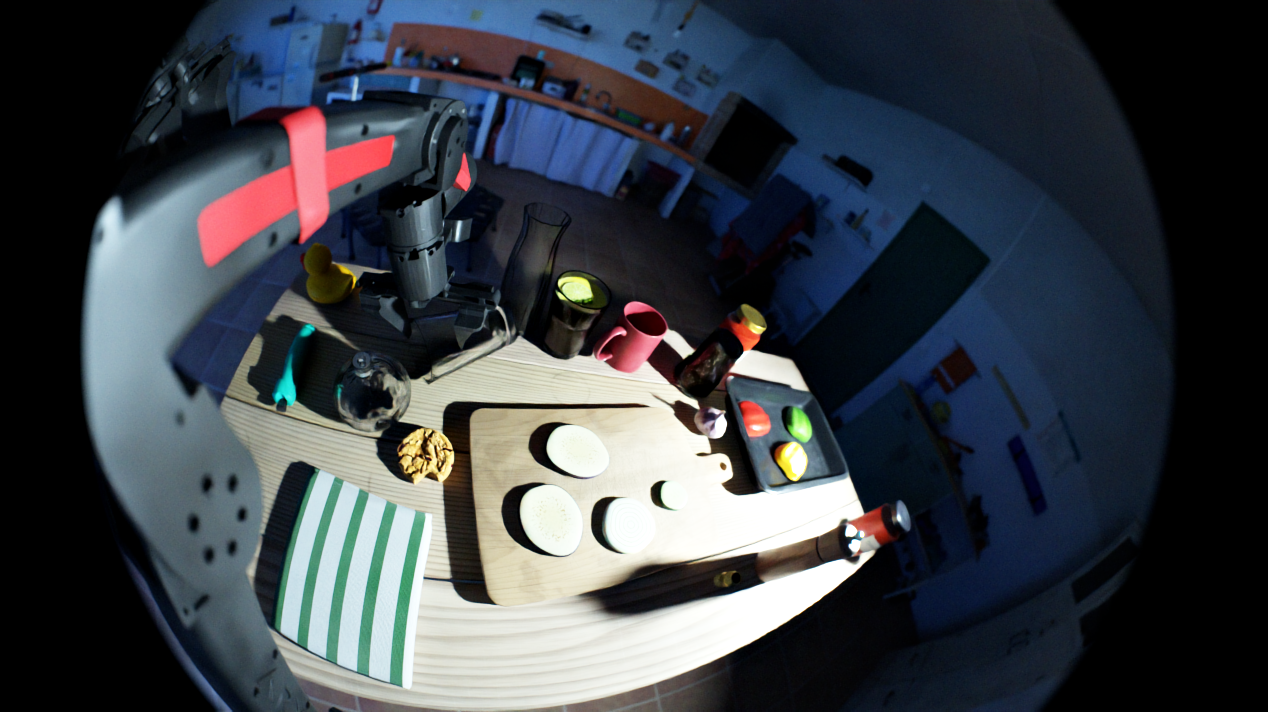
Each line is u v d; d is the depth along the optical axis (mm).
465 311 294
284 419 221
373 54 1854
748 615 325
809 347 2952
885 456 1697
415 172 154
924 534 1339
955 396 1516
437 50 2188
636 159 3982
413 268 231
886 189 2167
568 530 307
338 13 1094
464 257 1804
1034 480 699
